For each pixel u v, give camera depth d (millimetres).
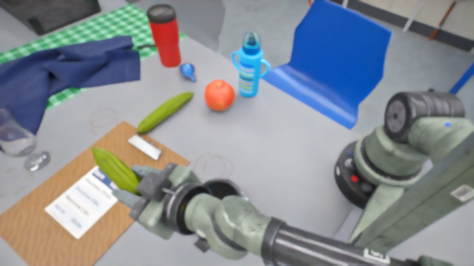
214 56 908
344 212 572
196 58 899
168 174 394
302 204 581
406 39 2355
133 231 535
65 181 597
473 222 566
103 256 504
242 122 725
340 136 703
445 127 376
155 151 645
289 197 591
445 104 417
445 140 356
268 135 699
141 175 447
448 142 351
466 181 221
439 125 382
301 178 621
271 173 628
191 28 1476
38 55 834
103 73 832
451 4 2147
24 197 571
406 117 427
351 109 1109
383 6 2475
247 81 735
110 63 862
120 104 755
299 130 712
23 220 540
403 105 435
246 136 695
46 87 765
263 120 731
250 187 604
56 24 1002
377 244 356
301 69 1244
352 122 1079
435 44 2315
